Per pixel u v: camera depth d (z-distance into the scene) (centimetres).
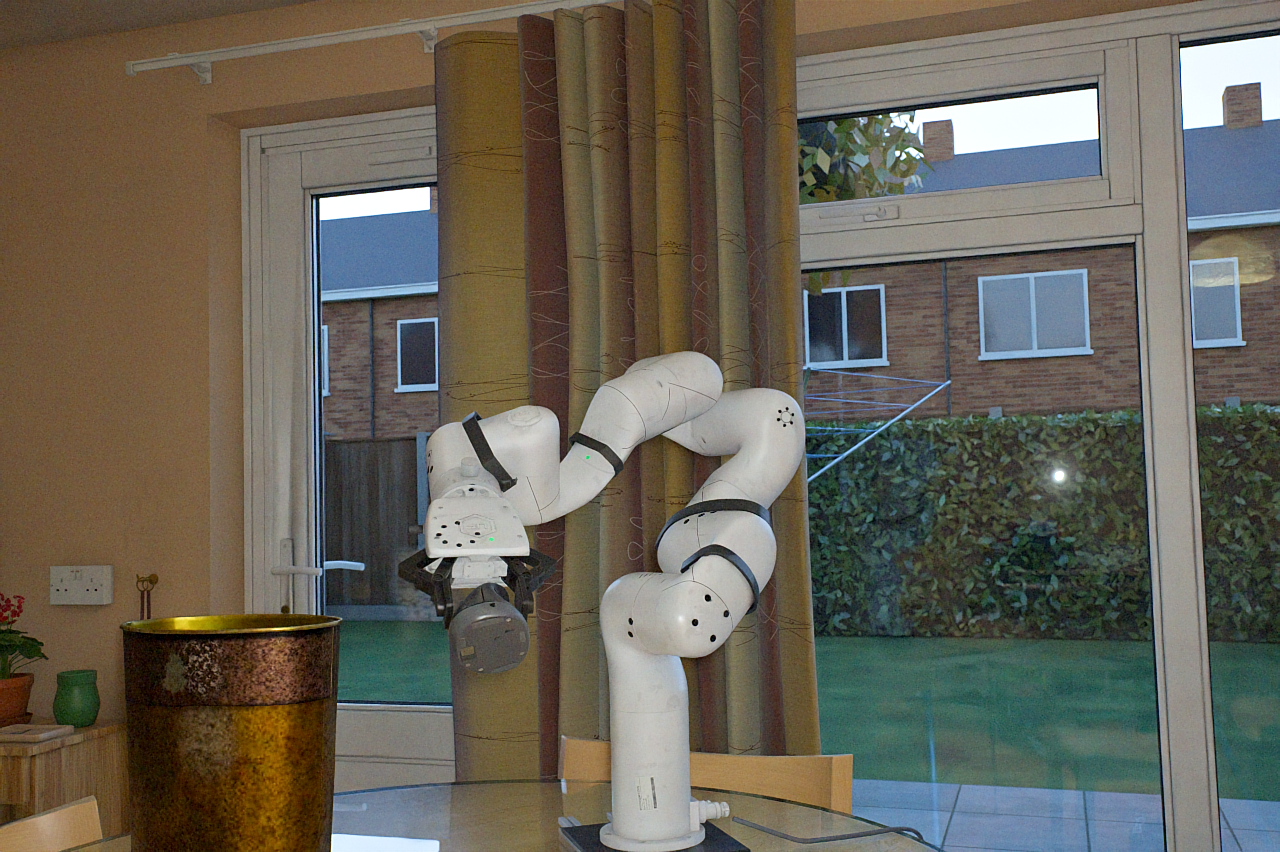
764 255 235.3
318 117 293.3
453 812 180.1
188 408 287.5
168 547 287.4
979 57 249.7
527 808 181.1
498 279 252.2
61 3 281.0
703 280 229.9
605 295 236.5
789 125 227.8
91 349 296.5
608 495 234.9
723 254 227.7
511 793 190.5
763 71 238.0
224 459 290.1
